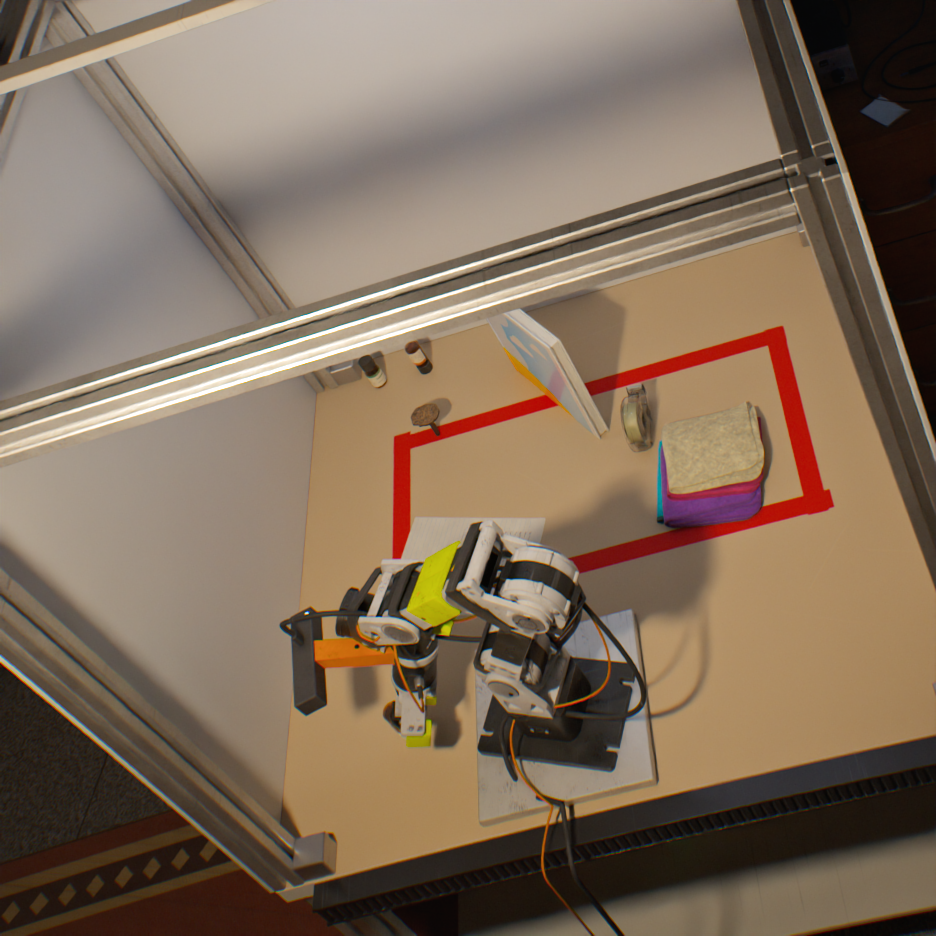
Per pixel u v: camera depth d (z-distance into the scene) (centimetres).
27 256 168.9
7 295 162.7
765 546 188.9
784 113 116.7
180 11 161.2
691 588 188.3
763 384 207.4
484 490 211.5
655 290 227.8
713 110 209.3
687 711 176.9
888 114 236.5
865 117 238.3
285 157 210.0
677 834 170.8
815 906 211.0
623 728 176.5
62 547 158.3
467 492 212.3
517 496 208.6
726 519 192.9
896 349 123.0
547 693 174.9
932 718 166.5
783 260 223.0
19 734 312.8
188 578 181.5
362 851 179.3
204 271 211.9
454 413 224.3
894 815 215.8
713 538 192.4
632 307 227.0
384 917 194.6
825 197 112.2
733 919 213.6
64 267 175.7
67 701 149.6
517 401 221.4
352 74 201.0
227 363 118.9
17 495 153.5
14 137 174.2
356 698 194.6
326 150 209.6
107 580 164.6
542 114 207.7
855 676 172.8
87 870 283.4
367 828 181.2
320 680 172.5
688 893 218.2
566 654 177.1
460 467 216.2
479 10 195.3
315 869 177.4
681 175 217.1
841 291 117.9
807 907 211.3
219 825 169.3
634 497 201.4
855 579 181.4
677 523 194.3
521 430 217.1
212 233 214.6
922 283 258.6
